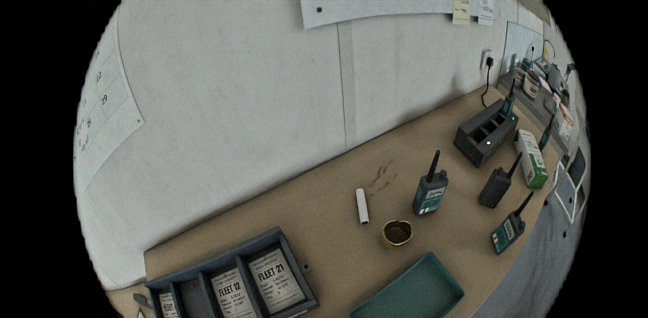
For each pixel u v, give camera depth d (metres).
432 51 0.549
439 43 0.541
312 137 0.540
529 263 0.979
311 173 0.591
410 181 0.547
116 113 0.233
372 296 0.360
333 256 0.448
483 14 0.501
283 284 0.410
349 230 0.483
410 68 0.552
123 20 0.136
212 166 0.443
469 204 0.482
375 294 0.362
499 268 0.358
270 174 0.544
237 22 0.296
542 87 0.823
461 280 0.370
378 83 0.534
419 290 0.374
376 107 0.583
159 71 0.263
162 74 0.270
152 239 0.447
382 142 0.638
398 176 0.560
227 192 0.507
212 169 0.447
